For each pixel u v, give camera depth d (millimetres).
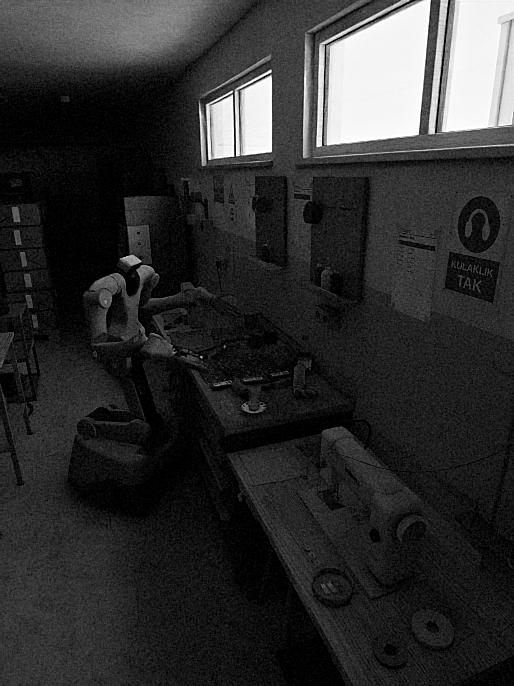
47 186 10226
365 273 1805
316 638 1805
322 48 1985
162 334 3232
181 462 3003
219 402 2002
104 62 3648
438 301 1440
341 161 1803
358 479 1297
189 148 4271
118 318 2413
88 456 2592
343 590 1222
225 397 2047
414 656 1055
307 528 1452
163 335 3202
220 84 3174
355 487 1320
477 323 1302
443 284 1407
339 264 1925
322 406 1960
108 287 2193
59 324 5478
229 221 3390
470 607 1174
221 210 3552
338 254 1922
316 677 1660
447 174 1332
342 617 1155
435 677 1008
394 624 1134
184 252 4579
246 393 1999
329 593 1214
